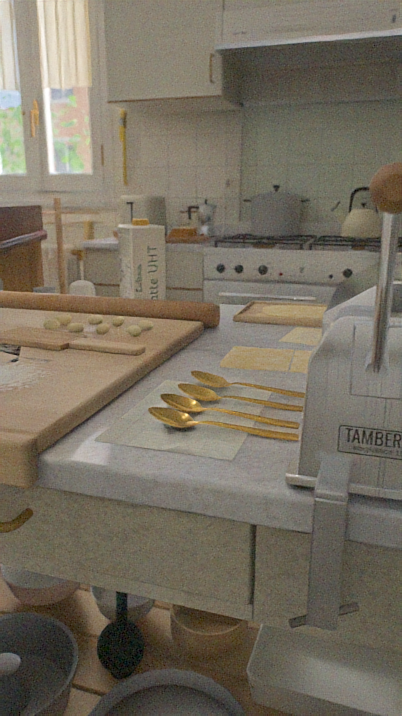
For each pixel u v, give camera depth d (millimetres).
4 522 513
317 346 375
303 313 975
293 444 482
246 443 484
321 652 1020
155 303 922
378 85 2415
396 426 372
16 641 1009
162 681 952
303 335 863
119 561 520
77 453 464
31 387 565
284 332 887
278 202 2390
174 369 693
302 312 983
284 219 2415
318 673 974
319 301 2125
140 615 1063
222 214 2768
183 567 499
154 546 503
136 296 1004
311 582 390
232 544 477
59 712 876
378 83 2413
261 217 2435
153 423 524
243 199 2493
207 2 2228
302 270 2120
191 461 450
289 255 2122
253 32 2083
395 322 355
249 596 487
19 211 1939
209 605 506
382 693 935
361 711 843
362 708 844
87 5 2696
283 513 403
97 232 2999
